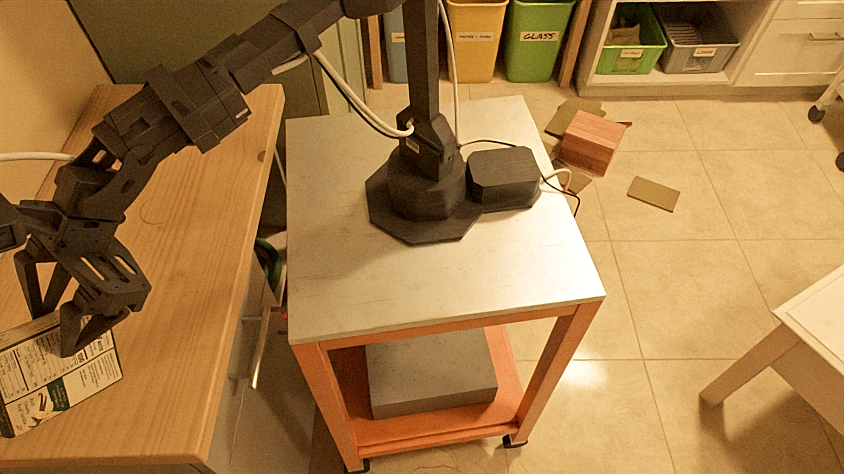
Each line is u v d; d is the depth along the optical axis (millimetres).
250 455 901
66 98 947
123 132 441
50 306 526
